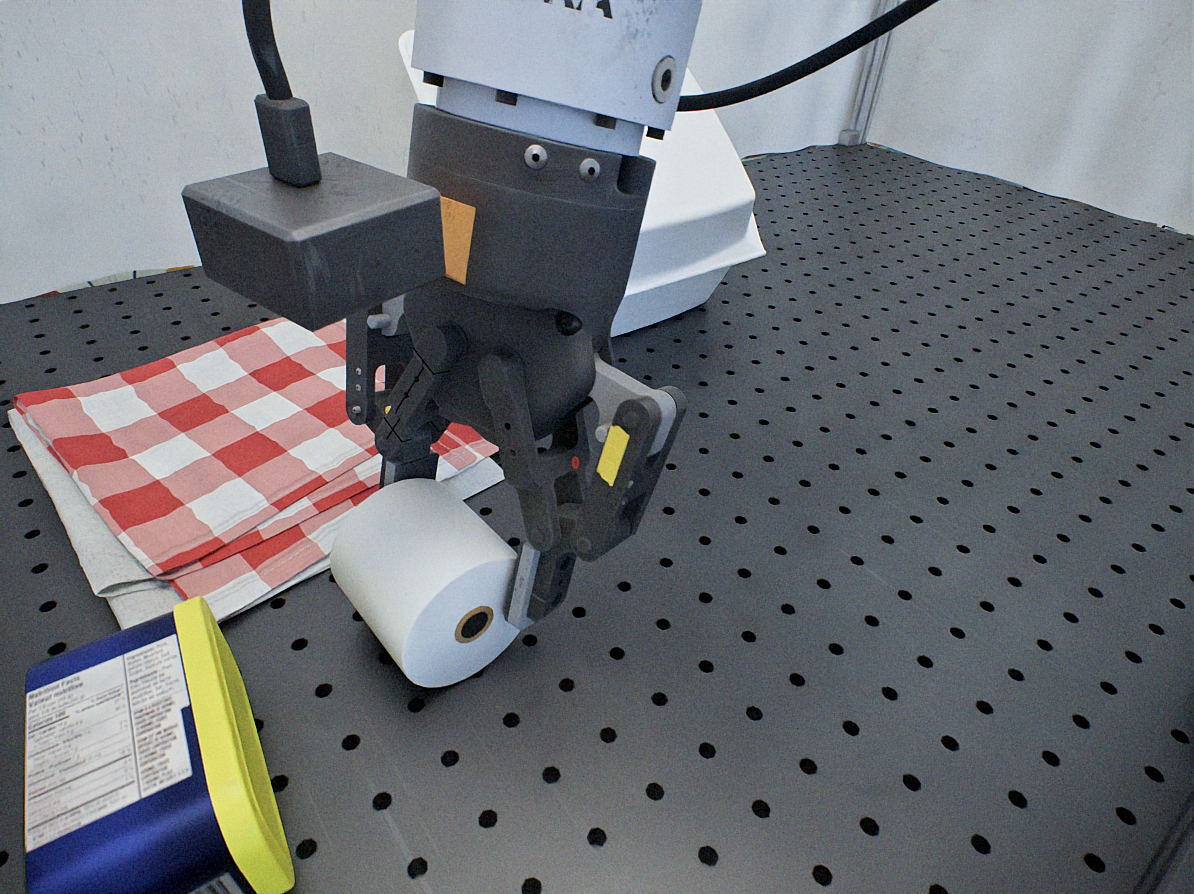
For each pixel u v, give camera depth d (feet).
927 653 0.972
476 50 0.586
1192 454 1.388
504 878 0.721
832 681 0.929
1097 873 0.754
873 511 1.204
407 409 0.844
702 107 0.793
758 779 0.817
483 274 0.659
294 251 0.476
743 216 1.607
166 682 0.688
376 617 0.827
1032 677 0.950
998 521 1.200
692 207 1.484
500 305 0.754
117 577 0.930
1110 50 2.463
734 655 0.954
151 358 1.475
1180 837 0.717
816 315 1.798
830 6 2.791
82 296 1.679
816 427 1.397
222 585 0.974
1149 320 1.875
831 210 2.468
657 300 1.615
